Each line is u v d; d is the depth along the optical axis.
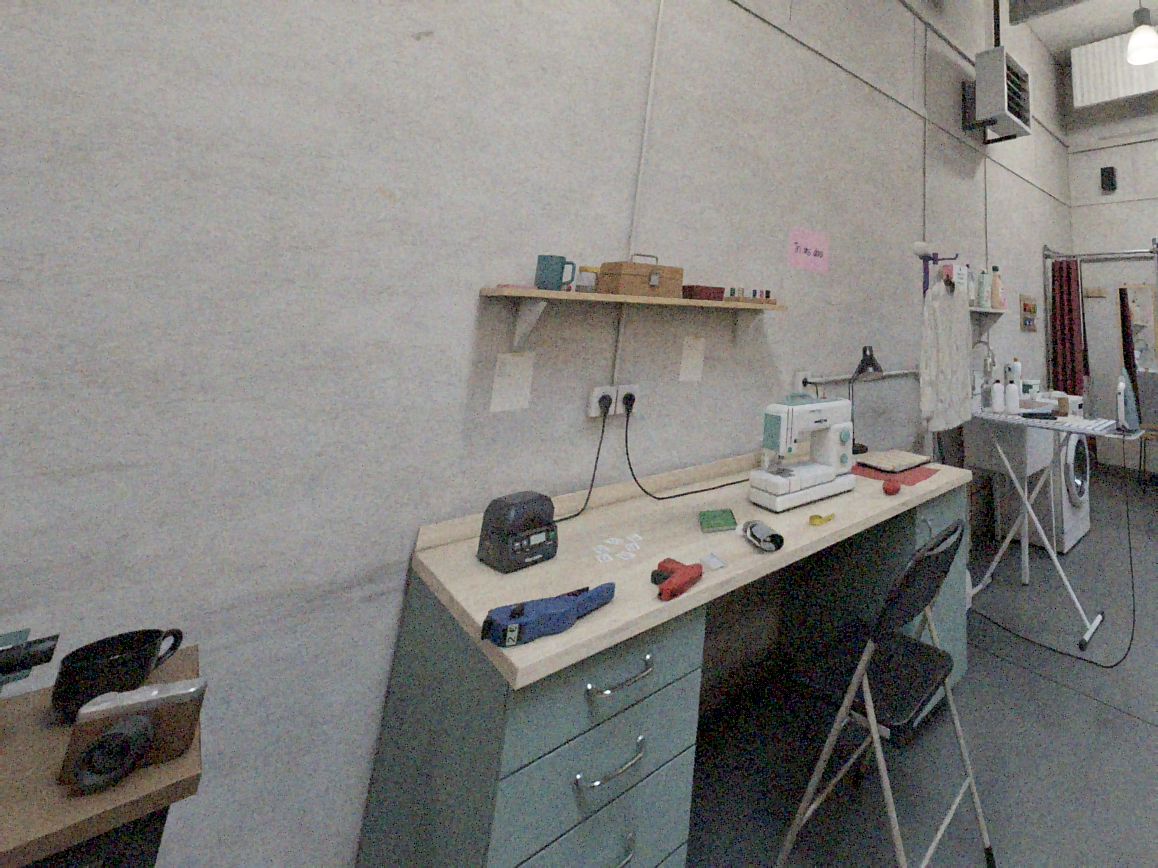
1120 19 5.749
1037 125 5.834
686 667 1.229
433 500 1.454
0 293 0.991
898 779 1.775
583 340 1.809
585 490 1.731
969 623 2.721
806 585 2.271
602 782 1.027
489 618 1.027
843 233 2.976
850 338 2.930
